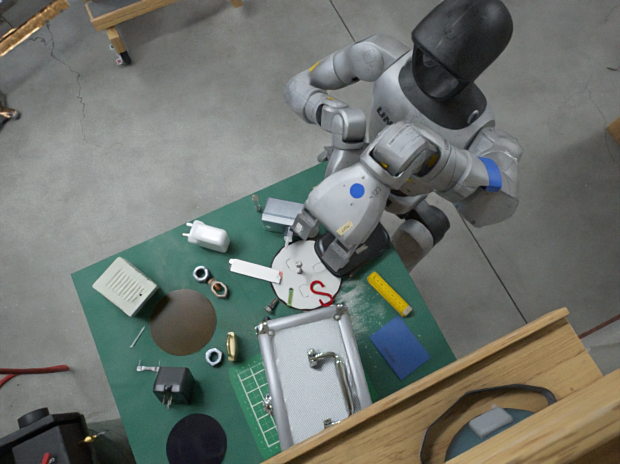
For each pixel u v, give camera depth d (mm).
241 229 1069
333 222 603
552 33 2242
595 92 2153
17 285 1906
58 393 1790
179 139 2088
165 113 2124
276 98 2146
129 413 960
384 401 481
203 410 961
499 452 147
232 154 2068
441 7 693
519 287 1903
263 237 1064
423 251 1243
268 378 764
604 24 2256
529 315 1871
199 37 2238
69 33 2243
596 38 2234
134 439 946
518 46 2223
